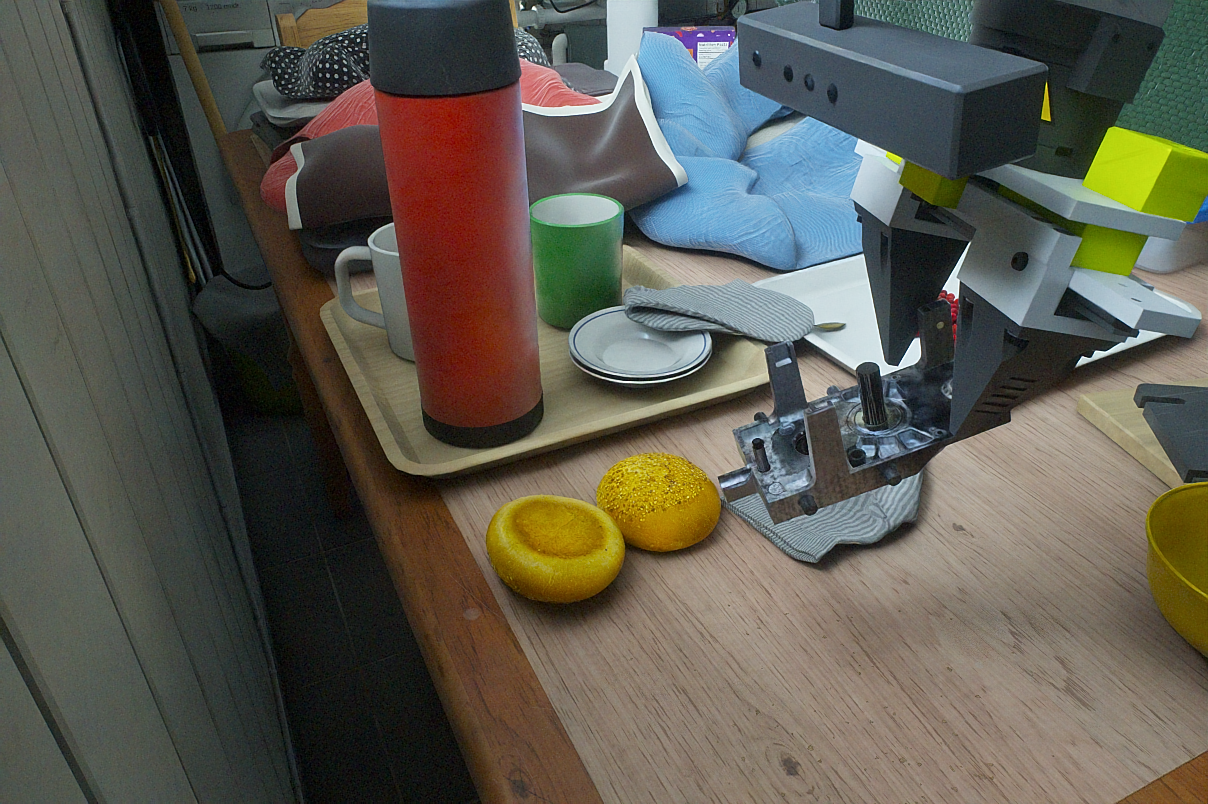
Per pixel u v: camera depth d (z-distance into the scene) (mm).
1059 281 280
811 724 423
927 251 381
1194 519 486
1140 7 284
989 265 305
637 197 871
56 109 601
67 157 597
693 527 518
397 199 541
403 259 565
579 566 469
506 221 547
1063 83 295
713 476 590
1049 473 584
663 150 882
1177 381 678
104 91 1122
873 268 400
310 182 829
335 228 859
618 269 754
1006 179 301
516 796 395
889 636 468
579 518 502
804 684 443
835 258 885
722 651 462
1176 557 488
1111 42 280
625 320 725
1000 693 436
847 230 914
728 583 505
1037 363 306
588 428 602
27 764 214
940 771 400
